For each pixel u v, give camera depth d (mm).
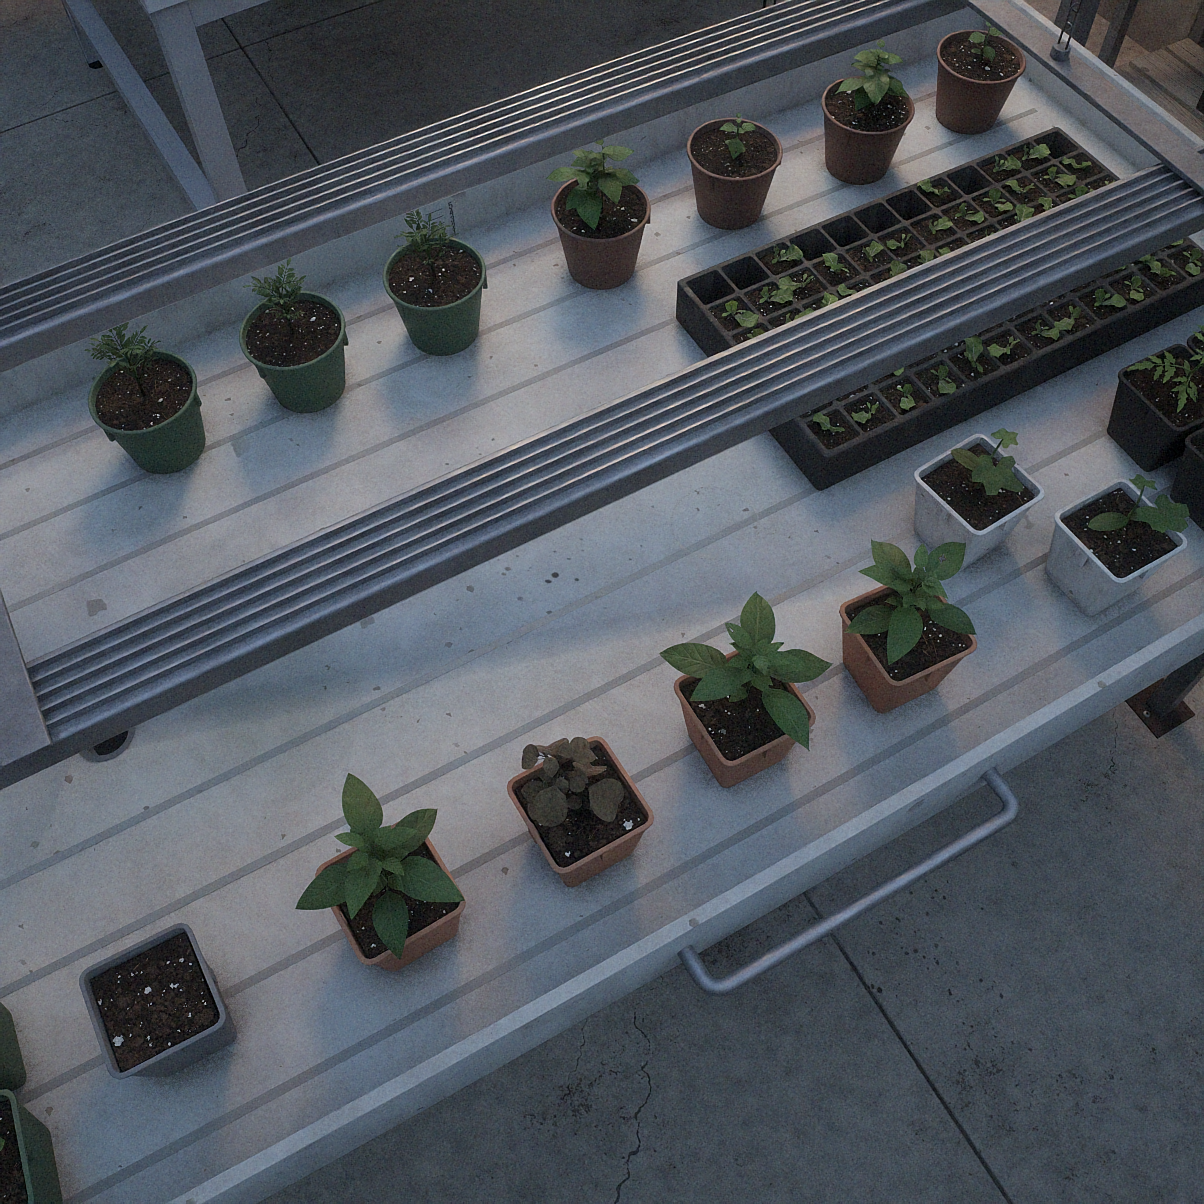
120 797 1033
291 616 740
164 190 2645
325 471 1214
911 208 1355
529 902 980
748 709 981
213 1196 790
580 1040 1686
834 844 913
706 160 1335
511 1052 898
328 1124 813
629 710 1069
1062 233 901
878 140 1358
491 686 1084
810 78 1477
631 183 1265
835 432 1166
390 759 1048
